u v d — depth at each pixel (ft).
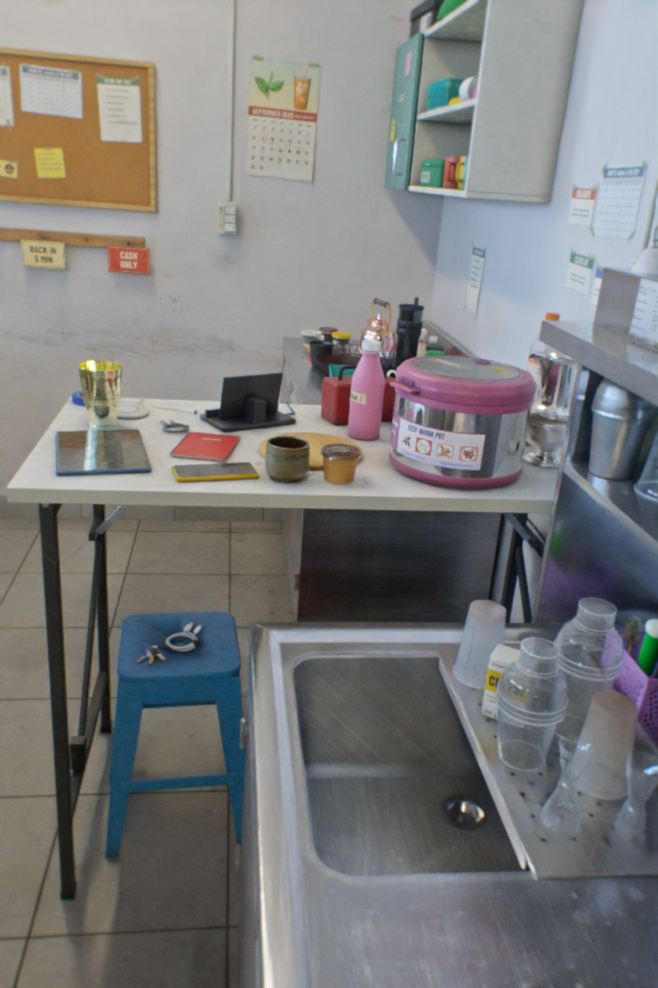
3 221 10.294
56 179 10.145
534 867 2.943
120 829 6.079
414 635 4.356
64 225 10.385
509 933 2.695
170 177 10.311
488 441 4.920
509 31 6.656
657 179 5.301
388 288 11.109
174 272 10.733
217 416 6.023
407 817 4.116
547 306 7.185
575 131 6.716
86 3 9.552
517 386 4.885
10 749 7.170
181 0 9.639
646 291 3.451
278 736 3.485
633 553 4.445
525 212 7.783
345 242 10.827
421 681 4.271
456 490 5.019
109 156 10.113
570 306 6.706
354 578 8.121
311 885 2.816
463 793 4.305
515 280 7.999
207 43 9.824
